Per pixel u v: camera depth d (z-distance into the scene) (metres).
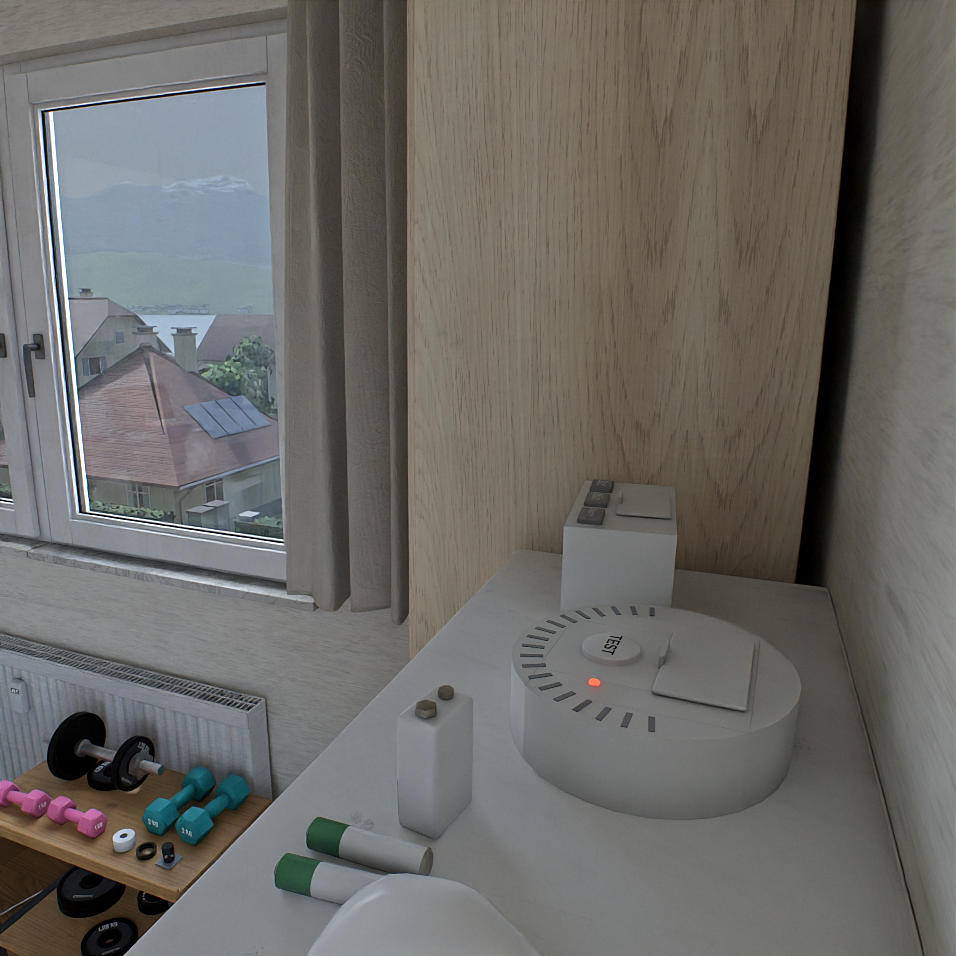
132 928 1.697
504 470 0.568
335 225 1.360
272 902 0.224
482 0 0.500
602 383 0.529
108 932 1.681
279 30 1.469
